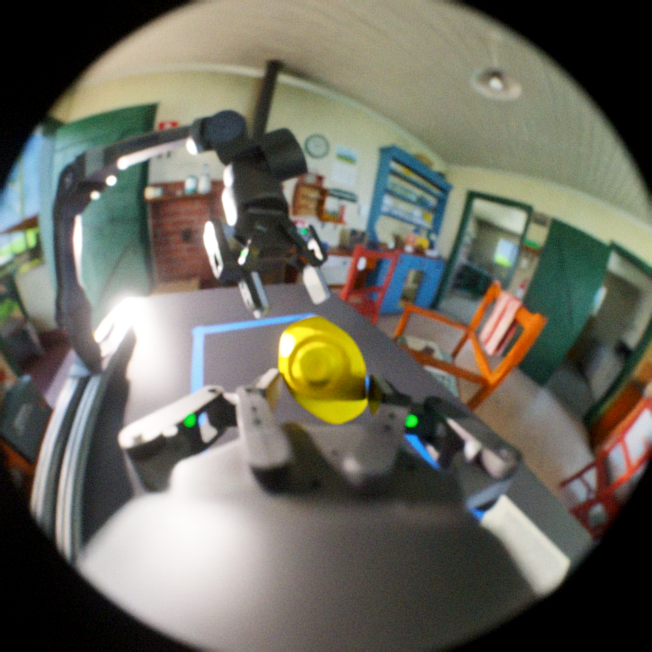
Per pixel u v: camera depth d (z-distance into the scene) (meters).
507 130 0.773
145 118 0.553
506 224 3.935
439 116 1.091
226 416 0.086
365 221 2.212
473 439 0.051
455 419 0.067
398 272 2.274
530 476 0.211
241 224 0.174
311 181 1.562
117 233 0.918
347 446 0.057
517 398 1.412
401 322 1.188
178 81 0.532
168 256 1.386
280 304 0.728
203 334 0.500
